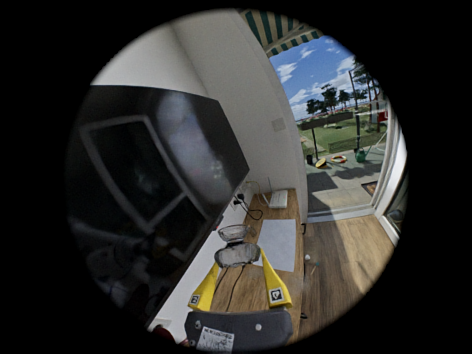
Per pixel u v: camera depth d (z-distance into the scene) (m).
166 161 0.211
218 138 0.417
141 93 0.146
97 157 0.085
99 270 0.051
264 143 0.660
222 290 0.301
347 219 0.660
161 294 0.111
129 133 0.135
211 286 0.114
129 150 0.137
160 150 0.199
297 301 0.172
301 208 0.818
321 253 0.587
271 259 0.363
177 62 0.347
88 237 0.056
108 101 0.087
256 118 0.583
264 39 0.573
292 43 0.551
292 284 0.231
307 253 0.662
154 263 0.132
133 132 0.143
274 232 0.488
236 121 0.646
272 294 0.067
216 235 0.444
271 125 0.572
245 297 0.250
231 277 0.351
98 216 0.077
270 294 0.068
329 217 0.814
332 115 1.234
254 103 0.530
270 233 0.495
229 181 0.431
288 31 0.431
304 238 0.804
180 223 0.212
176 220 0.206
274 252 0.387
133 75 0.172
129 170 0.136
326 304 0.258
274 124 0.550
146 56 0.189
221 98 0.580
